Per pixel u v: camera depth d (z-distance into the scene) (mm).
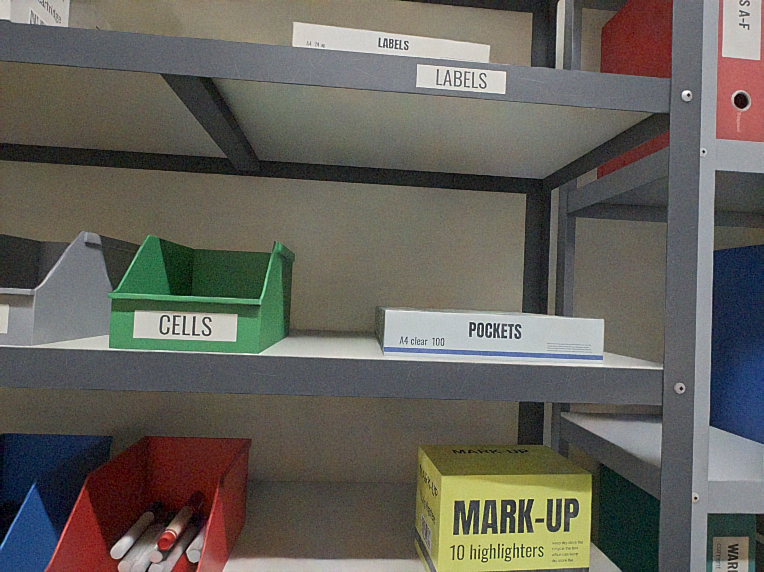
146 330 491
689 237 532
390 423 922
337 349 576
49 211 881
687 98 534
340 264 922
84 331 573
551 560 583
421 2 943
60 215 883
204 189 905
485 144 761
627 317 967
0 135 826
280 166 910
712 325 881
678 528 521
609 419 894
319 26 525
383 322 559
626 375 524
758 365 782
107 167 892
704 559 585
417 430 926
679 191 532
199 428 892
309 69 504
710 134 602
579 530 590
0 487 696
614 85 532
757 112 643
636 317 968
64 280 529
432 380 506
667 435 523
